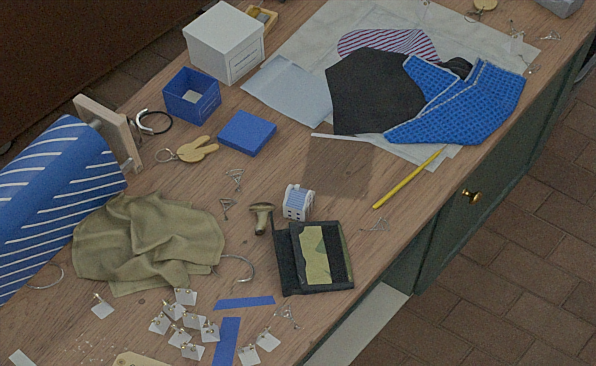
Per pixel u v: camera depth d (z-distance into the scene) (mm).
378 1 1768
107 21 2446
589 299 2413
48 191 1388
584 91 2731
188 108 1590
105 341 1446
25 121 2504
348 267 1496
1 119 2416
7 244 1371
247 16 1612
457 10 1759
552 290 2427
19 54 2277
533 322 2385
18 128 2503
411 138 1606
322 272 1488
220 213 1554
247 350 1426
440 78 1649
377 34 1722
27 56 2306
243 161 1601
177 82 1612
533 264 2464
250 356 1434
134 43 2615
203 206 1561
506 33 1732
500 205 2549
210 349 1440
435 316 2396
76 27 2367
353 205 1560
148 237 1528
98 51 2517
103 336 1450
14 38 2217
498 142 1816
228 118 1643
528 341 2359
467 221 2181
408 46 1696
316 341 1462
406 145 1614
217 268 1507
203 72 1691
